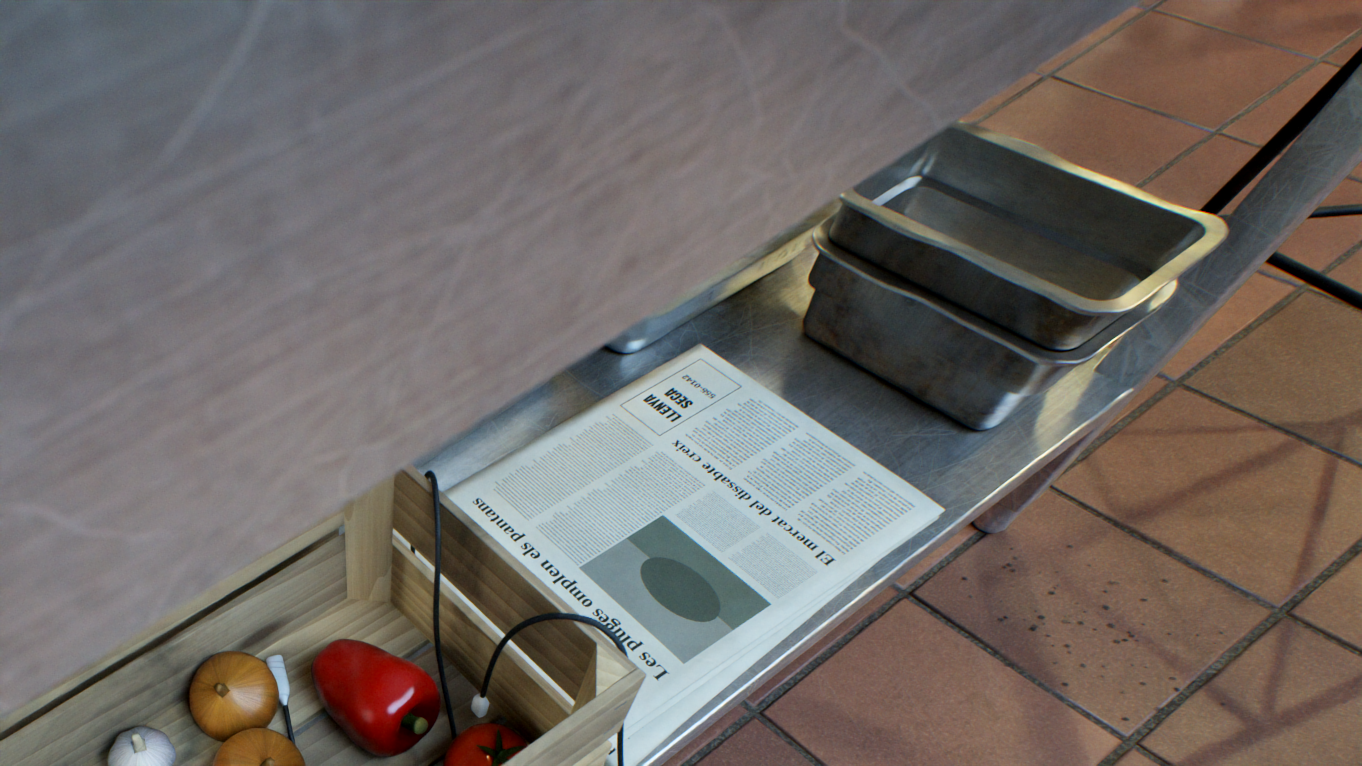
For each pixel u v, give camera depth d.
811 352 0.909
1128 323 0.752
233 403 0.176
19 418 0.149
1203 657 0.934
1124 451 1.072
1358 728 0.886
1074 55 1.463
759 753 0.919
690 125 0.202
